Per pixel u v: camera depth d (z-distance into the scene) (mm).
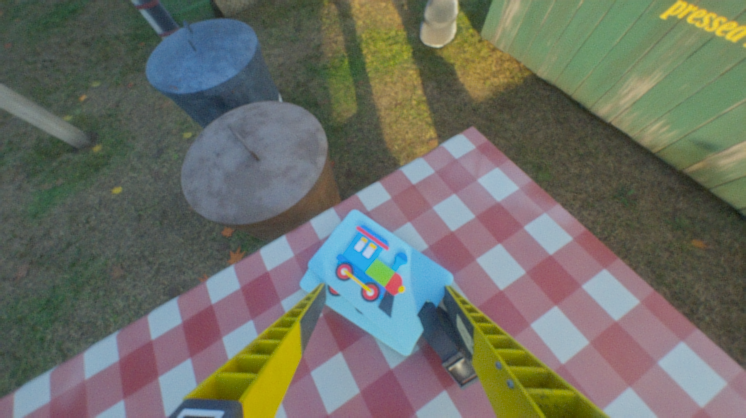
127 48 1961
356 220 209
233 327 194
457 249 204
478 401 162
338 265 193
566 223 205
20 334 1102
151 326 199
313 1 2023
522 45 1428
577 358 167
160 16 1717
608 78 1169
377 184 236
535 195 217
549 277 189
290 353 119
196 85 765
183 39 818
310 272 201
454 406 162
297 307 151
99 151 1529
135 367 188
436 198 224
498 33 1514
